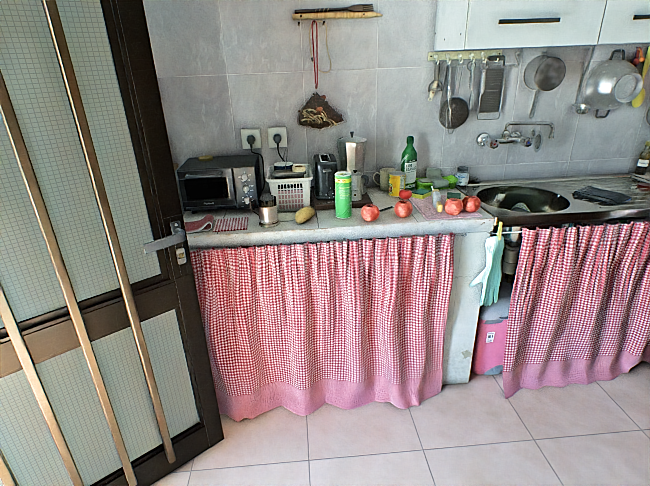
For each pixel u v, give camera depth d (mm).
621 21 1480
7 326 1045
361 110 1888
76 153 1079
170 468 1569
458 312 1791
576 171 2091
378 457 1620
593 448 1625
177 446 1559
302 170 1701
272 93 1829
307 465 1599
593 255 1674
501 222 1606
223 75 1784
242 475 1570
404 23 1753
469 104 1874
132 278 1276
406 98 1881
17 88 962
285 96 1838
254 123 1876
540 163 2059
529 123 1892
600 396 1864
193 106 1826
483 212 1674
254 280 1616
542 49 1838
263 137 1905
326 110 1807
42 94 996
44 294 1129
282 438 1716
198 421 1620
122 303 1255
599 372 1959
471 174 2055
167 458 1530
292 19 1716
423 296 1690
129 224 1221
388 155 1984
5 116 921
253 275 1606
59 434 1216
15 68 949
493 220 1619
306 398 1818
